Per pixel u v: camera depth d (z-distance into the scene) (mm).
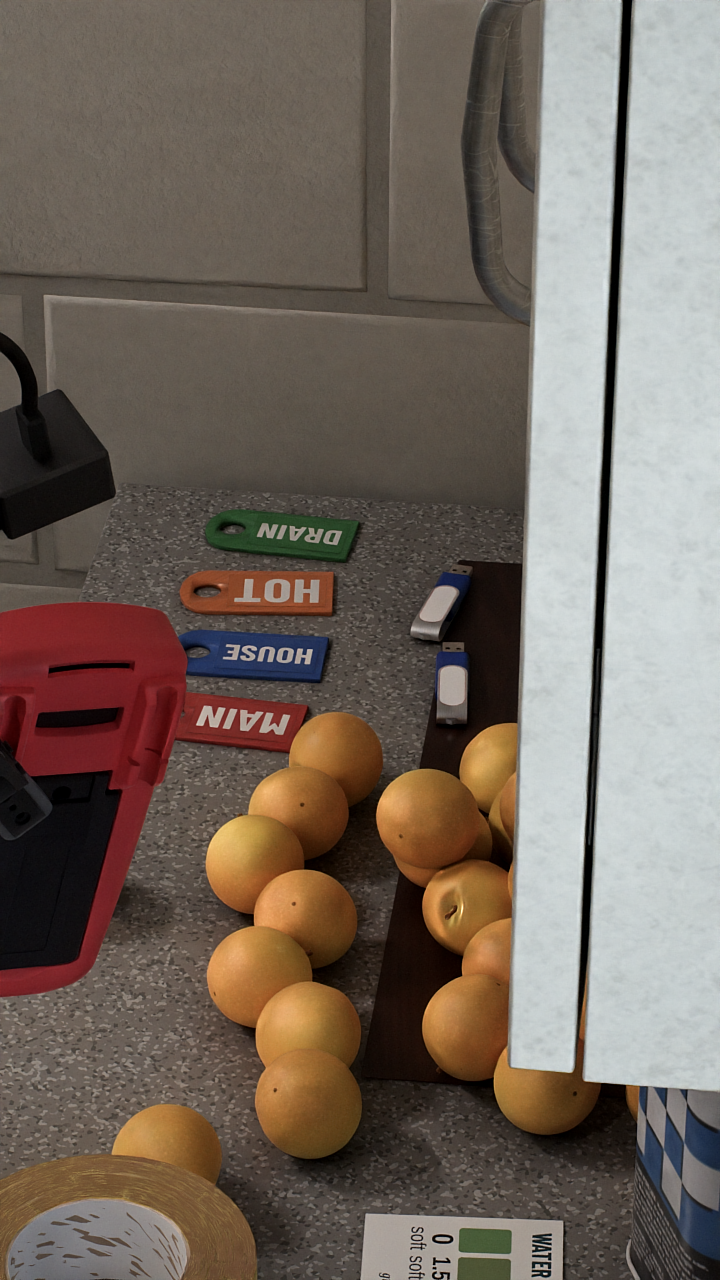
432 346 2206
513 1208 1712
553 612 903
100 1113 1767
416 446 2244
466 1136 1754
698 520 883
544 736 923
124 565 2181
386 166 2149
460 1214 1708
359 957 1869
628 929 950
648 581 894
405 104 2124
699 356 859
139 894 1912
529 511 889
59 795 1415
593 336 861
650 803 928
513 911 954
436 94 2119
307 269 2190
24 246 2203
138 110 2147
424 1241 1691
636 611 899
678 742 918
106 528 2216
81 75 2139
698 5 813
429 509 2236
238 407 2245
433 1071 1792
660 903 945
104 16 2118
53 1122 1761
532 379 870
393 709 2055
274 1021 1762
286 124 2141
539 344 864
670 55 820
